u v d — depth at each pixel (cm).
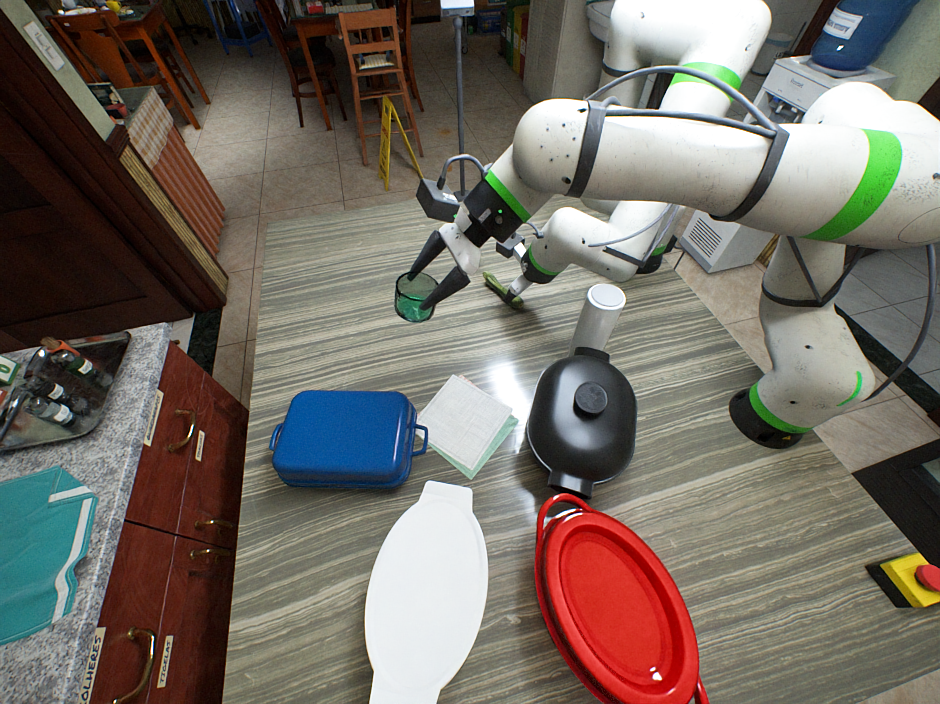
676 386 94.4
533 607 67.8
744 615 66.7
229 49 478.1
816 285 71.5
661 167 42.9
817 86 148.7
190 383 99.4
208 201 240.4
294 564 72.5
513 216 59.4
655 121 42.3
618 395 75.7
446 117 352.7
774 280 76.2
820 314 74.6
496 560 72.3
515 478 81.5
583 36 296.6
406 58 326.4
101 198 154.7
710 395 92.7
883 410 169.2
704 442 85.6
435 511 69.1
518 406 91.7
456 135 331.2
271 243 130.4
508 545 73.8
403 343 103.7
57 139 135.3
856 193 40.6
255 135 337.1
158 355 87.2
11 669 53.8
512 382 95.8
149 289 187.4
